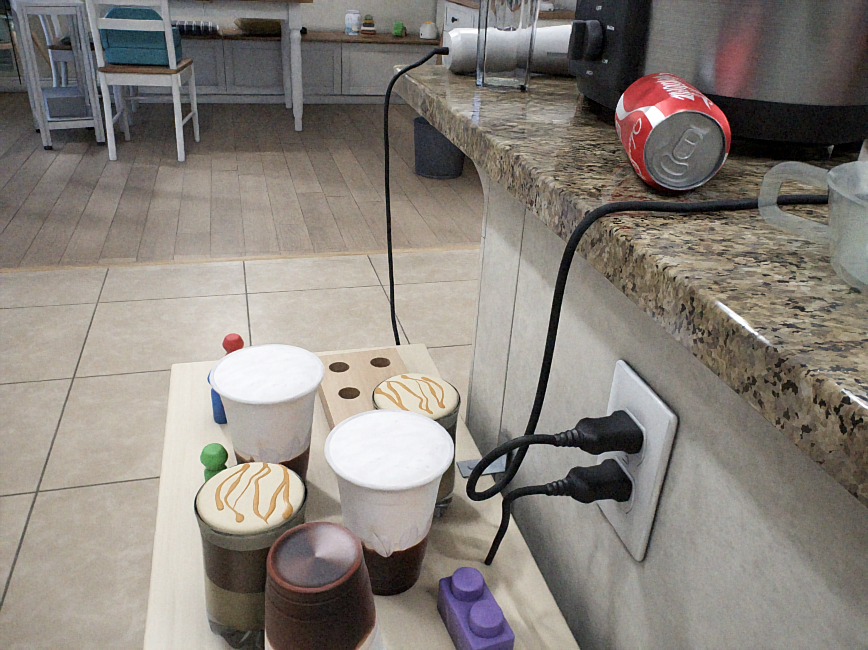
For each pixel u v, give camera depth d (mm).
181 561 585
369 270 2629
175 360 2006
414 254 2787
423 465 506
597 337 510
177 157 3812
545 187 496
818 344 296
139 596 1290
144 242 2752
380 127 4684
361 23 5284
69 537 1406
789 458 335
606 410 505
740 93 550
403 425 542
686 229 415
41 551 1371
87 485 1541
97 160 3686
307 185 3497
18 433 1683
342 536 440
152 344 2077
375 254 2767
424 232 3008
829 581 317
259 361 614
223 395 587
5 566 1334
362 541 534
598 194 467
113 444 1666
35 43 4706
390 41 5133
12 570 1330
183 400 787
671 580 441
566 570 593
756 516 361
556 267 567
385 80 5278
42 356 1988
